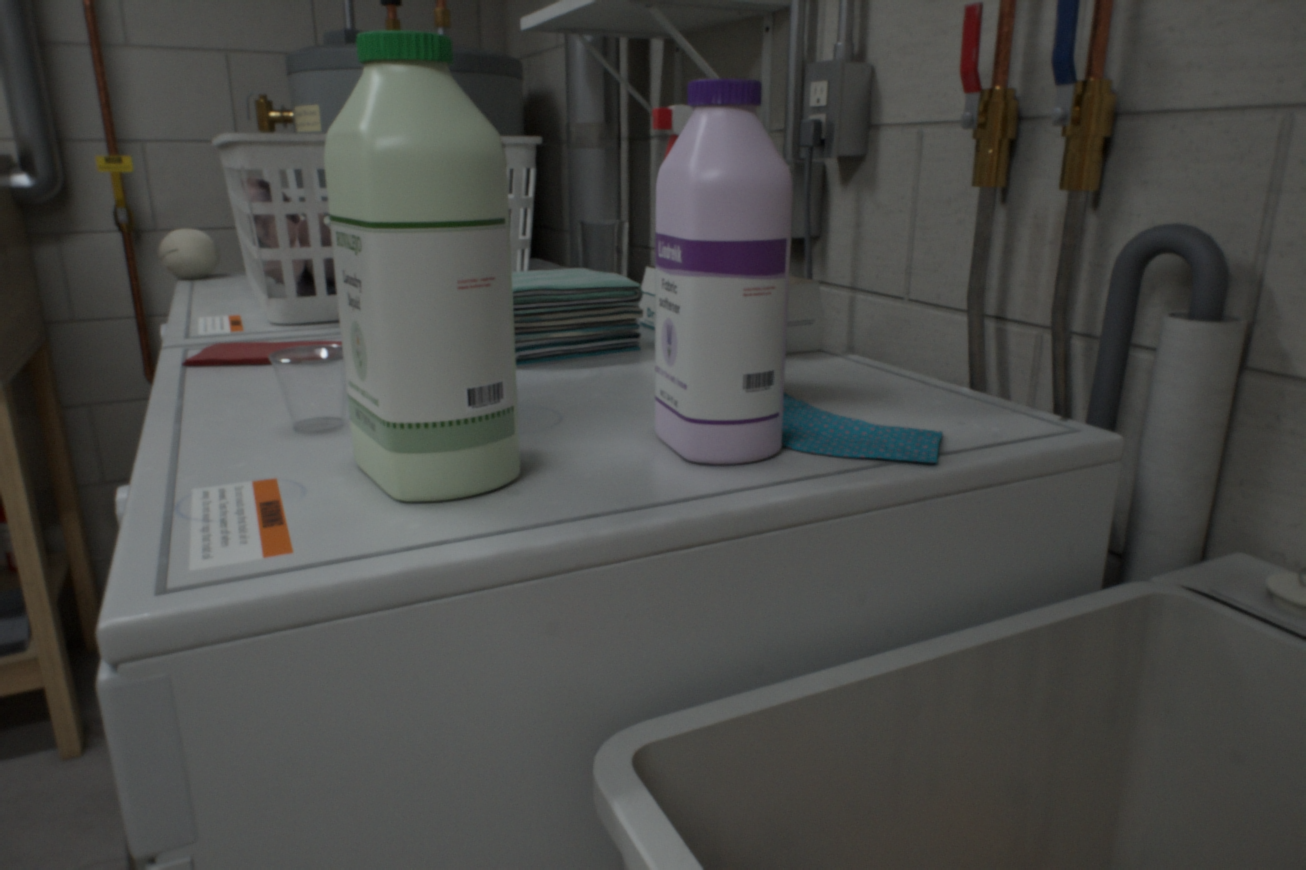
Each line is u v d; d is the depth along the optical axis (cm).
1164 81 76.5
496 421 55.3
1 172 183.5
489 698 50.2
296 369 89.4
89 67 198.8
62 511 212.2
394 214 49.4
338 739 46.9
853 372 88.4
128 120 204.5
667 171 60.0
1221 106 72.5
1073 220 82.7
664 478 59.0
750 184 56.0
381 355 51.9
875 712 57.3
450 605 47.7
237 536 49.8
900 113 105.7
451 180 49.8
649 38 154.1
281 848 47.1
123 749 42.2
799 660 59.8
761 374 60.0
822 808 56.9
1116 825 71.5
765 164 56.7
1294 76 67.4
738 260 57.1
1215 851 66.0
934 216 102.8
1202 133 74.1
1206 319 71.3
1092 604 65.5
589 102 158.1
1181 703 67.6
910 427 70.3
